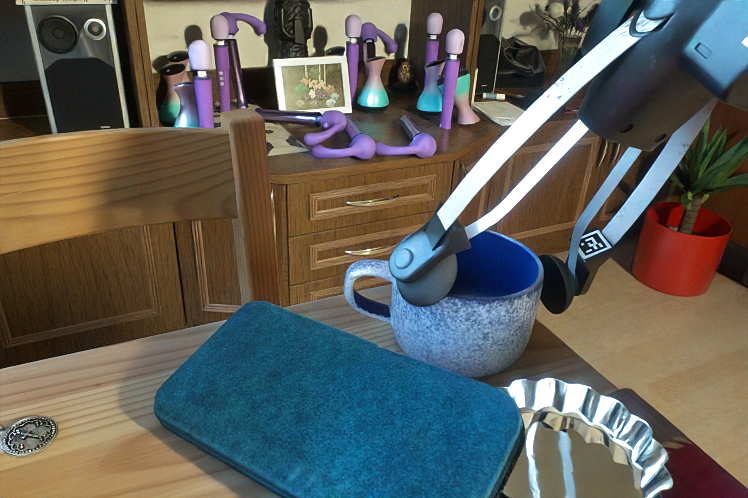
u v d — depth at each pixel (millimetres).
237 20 1693
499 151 290
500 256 423
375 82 1682
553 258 384
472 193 299
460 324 353
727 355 1644
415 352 380
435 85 1662
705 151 1774
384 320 399
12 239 463
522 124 284
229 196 536
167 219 520
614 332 1713
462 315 350
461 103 1635
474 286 443
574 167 1876
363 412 301
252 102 1760
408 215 1509
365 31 1845
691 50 247
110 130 481
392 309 395
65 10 1279
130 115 1605
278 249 1389
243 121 513
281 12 1654
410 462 276
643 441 320
